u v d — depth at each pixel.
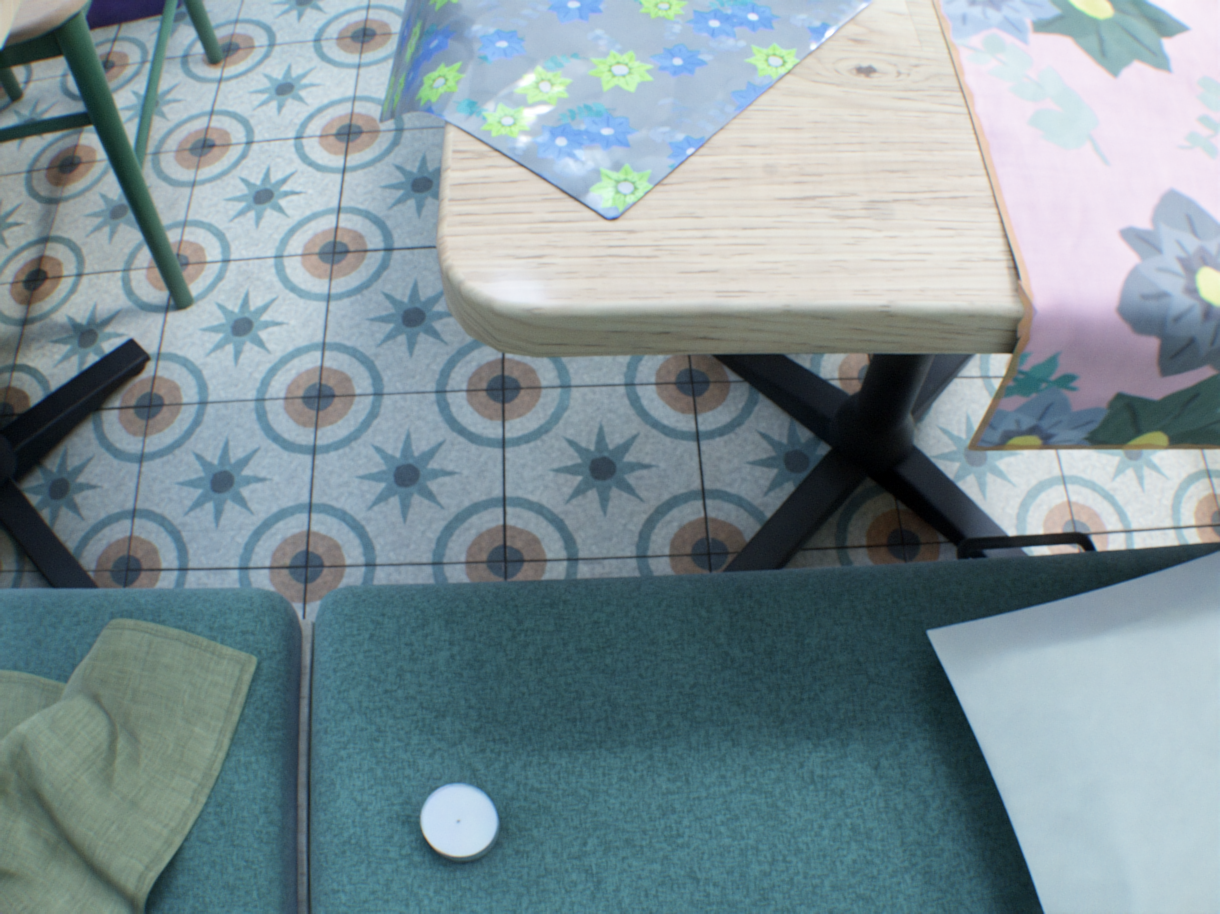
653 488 1.209
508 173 0.422
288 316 1.302
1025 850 0.522
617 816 0.584
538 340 0.407
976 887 0.566
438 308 1.309
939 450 1.239
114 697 0.595
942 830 0.582
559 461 1.221
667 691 0.617
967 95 0.451
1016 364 0.418
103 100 1.023
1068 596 0.646
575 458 1.224
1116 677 0.532
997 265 0.409
